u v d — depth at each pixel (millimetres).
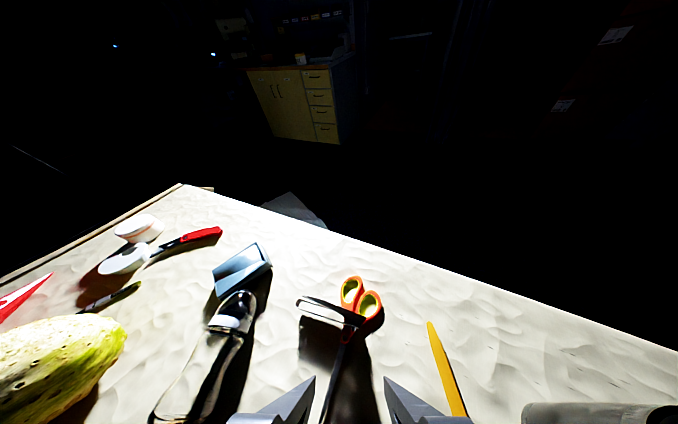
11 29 3801
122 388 285
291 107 2168
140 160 2748
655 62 1469
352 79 2128
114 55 6805
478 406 231
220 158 2556
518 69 3200
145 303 366
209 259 418
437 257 1204
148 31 2892
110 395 282
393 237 1347
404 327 287
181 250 446
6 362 228
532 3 4076
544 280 1056
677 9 1336
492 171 1730
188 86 2655
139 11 2683
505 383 241
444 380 242
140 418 261
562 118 1784
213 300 352
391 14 2726
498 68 3873
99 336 272
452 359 258
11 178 1479
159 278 400
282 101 2165
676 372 244
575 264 1102
